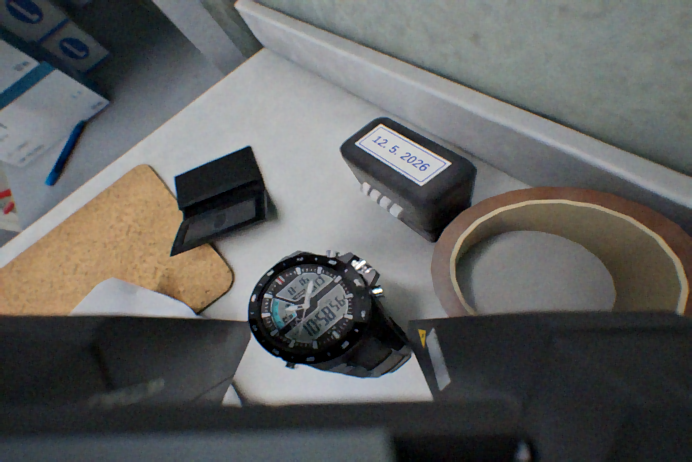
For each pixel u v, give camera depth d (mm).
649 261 124
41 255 300
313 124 260
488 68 149
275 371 189
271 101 288
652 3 86
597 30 102
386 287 188
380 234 203
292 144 259
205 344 85
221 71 345
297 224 226
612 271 153
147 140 326
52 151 459
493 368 65
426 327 110
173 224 261
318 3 207
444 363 92
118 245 272
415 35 166
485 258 177
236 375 196
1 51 358
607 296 153
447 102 171
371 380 171
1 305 289
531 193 137
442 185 124
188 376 75
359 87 238
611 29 99
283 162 254
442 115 186
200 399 82
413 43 173
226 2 333
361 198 218
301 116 268
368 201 215
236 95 308
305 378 182
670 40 91
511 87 149
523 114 150
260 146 270
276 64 308
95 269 269
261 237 231
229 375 106
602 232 141
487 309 167
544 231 171
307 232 221
